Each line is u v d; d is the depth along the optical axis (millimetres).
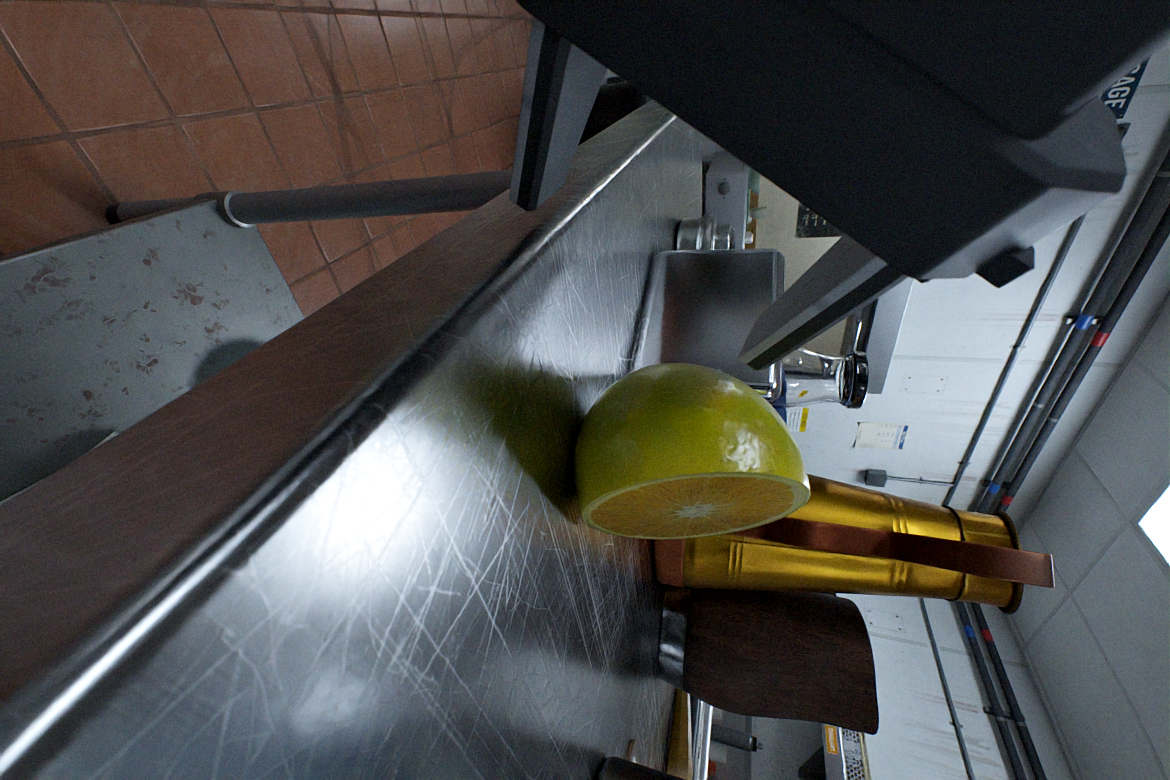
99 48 721
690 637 427
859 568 330
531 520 143
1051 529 2785
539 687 158
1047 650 2758
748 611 422
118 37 741
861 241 87
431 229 1479
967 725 2730
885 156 76
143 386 582
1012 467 2848
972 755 2622
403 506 87
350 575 76
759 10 71
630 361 253
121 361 561
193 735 55
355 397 79
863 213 84
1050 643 2737
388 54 1262
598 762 244
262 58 948
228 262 667
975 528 323
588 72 118
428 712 99
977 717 2755
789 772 2658
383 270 131
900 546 314
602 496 149
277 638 64
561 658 178
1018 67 64
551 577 162
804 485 148
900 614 3269
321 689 72
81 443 532
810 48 71
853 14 68
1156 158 1897
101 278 540
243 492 63
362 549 78
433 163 1466
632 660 317
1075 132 77
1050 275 2210
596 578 217
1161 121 1833
